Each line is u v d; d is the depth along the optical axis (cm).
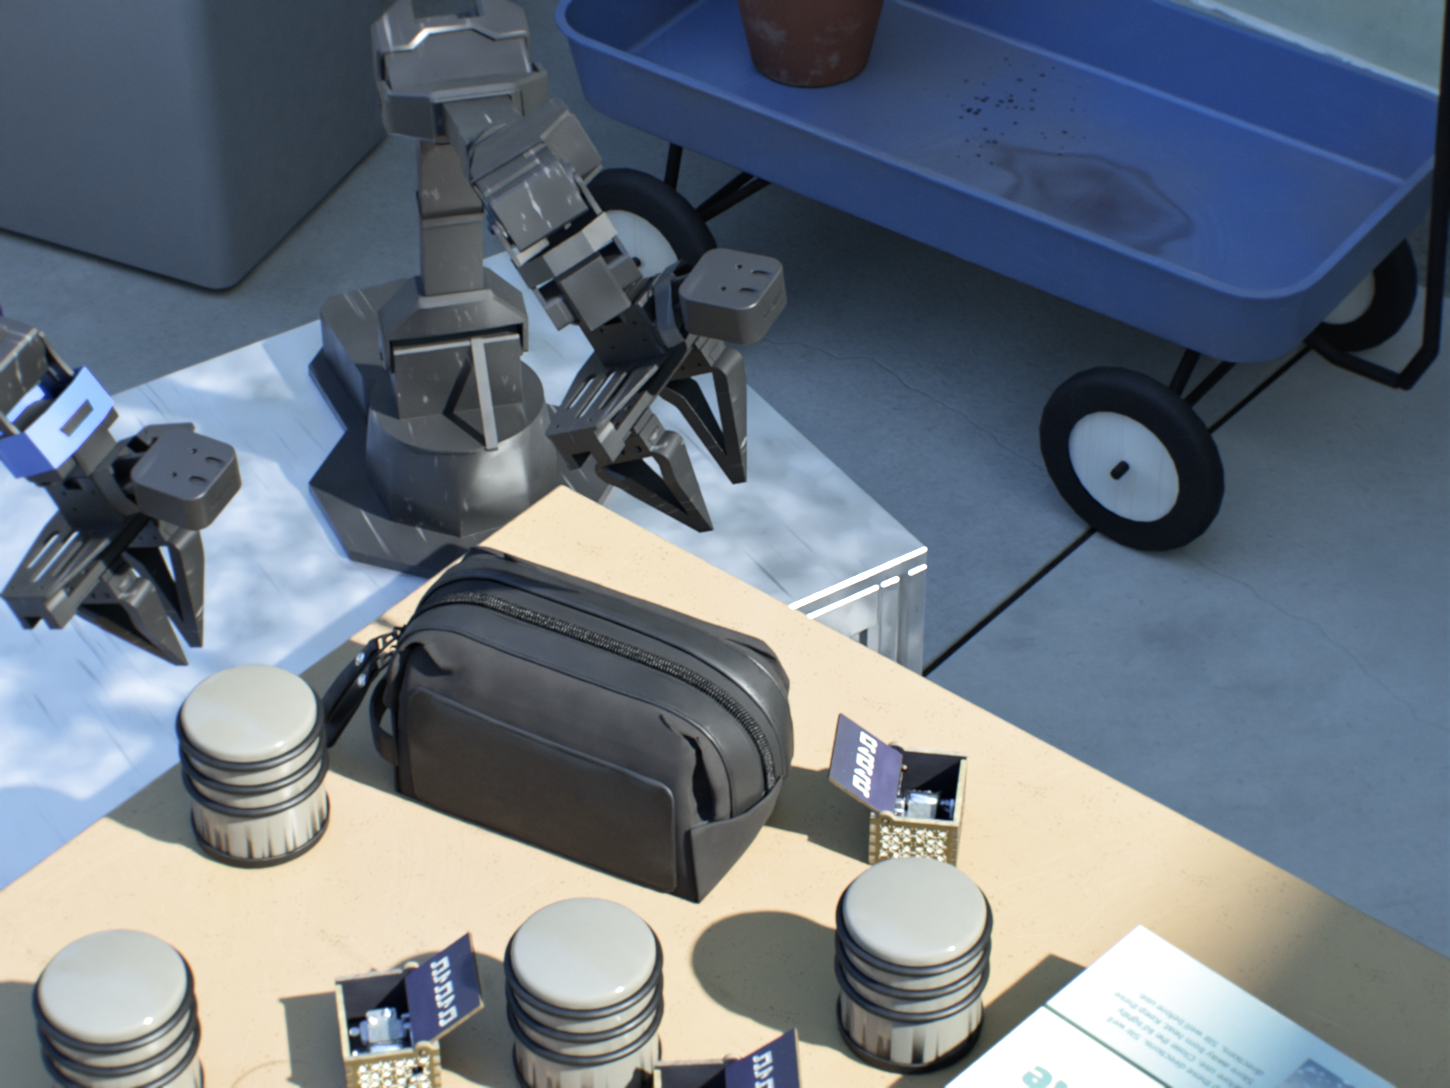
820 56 366.7
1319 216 351.9
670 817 205.3
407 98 216.1
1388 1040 201.0
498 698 207.6
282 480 257.1
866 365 373.8
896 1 383.5
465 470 247.4
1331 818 320.9
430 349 246.1
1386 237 342.5
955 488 357.8
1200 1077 192.2
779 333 378.2
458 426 248.6
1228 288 326.0
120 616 203.6
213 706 208.4
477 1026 201.9
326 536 252.2
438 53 221.3
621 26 373.6
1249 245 348.1
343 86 392.7
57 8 367.5
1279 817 321.0
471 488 248.3
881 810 209.5
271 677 210.4
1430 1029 201.6
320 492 254.6
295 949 206.6
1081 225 350.8
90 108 373.9
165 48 364.0
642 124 363.3
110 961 192.4
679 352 198.6
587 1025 191.9
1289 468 360.2
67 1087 192.0
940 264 387.9
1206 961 205.7
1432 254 334.8
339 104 393.0
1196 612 342.9
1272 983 204.4
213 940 207.1
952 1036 198.0
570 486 255.1
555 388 265.6
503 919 208.4
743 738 205.3
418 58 220.9
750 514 254.0
